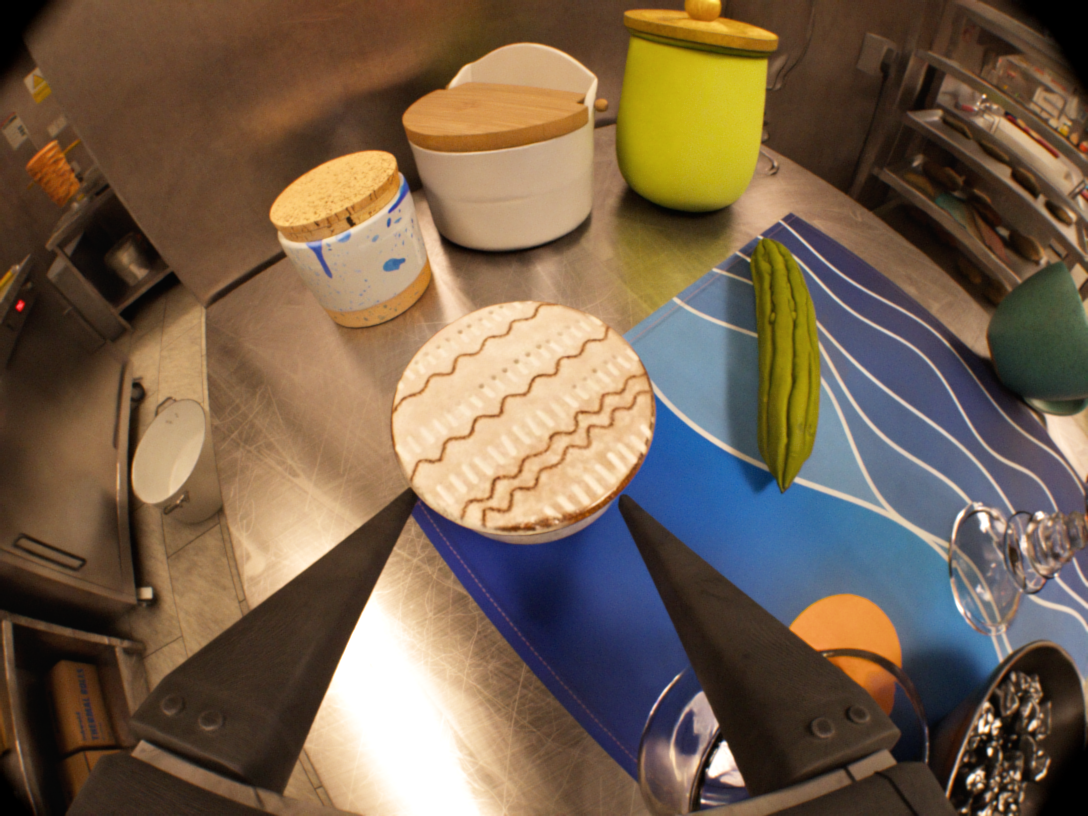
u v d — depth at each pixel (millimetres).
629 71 227
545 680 155
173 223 241
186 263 273
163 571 1065
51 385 833
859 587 156
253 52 186
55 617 638
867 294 248
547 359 159
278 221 195
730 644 72
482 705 152
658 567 111
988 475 169
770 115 518
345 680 158
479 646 165
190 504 1061
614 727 142
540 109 214
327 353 256
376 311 253
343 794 129
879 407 202
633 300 256
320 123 262
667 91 212
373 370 245
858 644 143
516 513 132
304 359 256
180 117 187
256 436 229
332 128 272
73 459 839
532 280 272
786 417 174
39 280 819
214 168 234
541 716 148
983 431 184
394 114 292
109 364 1229
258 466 218
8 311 640
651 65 206
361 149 301
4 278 673
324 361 253
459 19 248
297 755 51
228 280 312
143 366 1603
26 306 736
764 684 59
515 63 237
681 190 267
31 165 825
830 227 292
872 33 434
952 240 791
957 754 70
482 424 147
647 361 231
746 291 254
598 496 133
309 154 277
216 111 203
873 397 206
